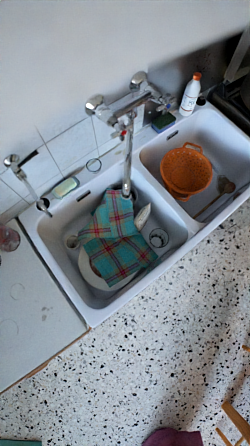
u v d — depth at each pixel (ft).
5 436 3.718
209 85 2.612
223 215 2.178
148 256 2.632
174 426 3.754
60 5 0.179
